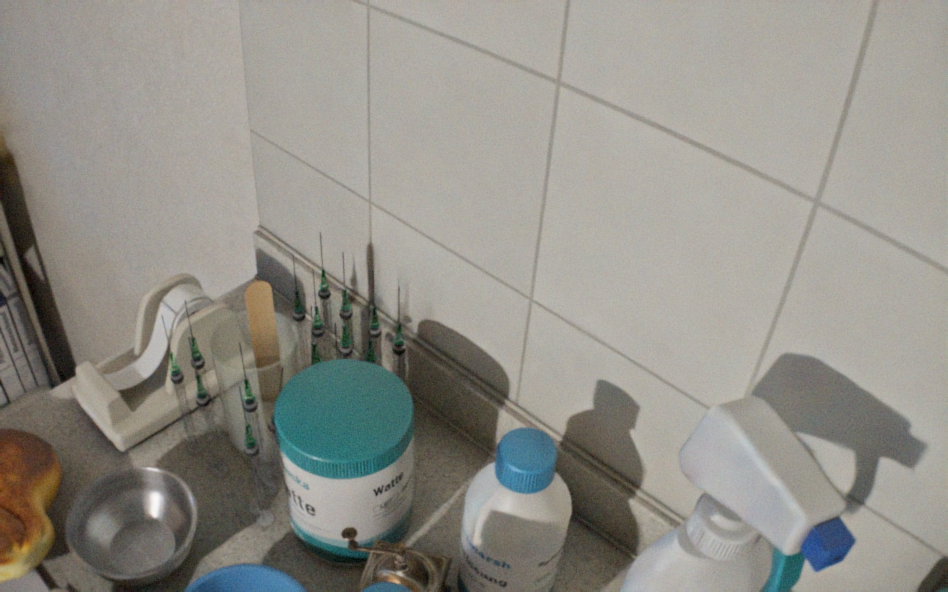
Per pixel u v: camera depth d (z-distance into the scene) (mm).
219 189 792
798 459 320
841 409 400
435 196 554
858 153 336
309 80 594
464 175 524
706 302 435
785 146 361
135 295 1128
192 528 518
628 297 473
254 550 550
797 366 410
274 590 505
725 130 380
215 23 665
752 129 369
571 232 482
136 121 867
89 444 609
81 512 529
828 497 304
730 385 448
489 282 555
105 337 1354
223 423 635
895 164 326
